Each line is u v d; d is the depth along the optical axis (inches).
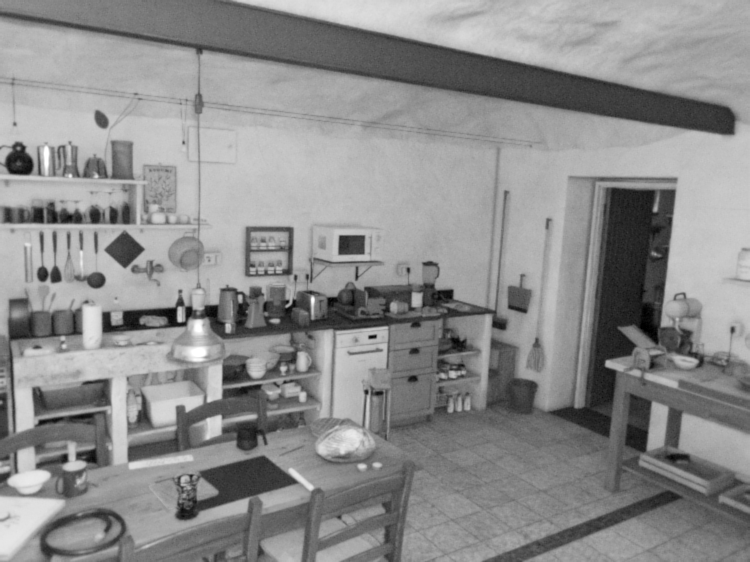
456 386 222.70
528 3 98.91
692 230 168.76
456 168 220.21
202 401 159.96
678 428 171.10
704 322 167.10
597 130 191.43
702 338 167.78
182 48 147.91
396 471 97.25
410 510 145.47
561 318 212.27
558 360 214.69
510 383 218.18
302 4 87.29
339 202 196.96
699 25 110.12
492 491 156.48
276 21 86.09
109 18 74.38
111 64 148.62
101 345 147.16
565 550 131.97
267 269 187.17
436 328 195.52
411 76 100.13
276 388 173.48
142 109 161.38
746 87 143.04
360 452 99.35
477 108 208.37
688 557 131.43
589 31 109.29
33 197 151.31
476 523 141.09
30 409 137.29
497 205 231.45
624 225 219.63
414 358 192.94
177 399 155.77
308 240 193.07
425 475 163.58
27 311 149.77
